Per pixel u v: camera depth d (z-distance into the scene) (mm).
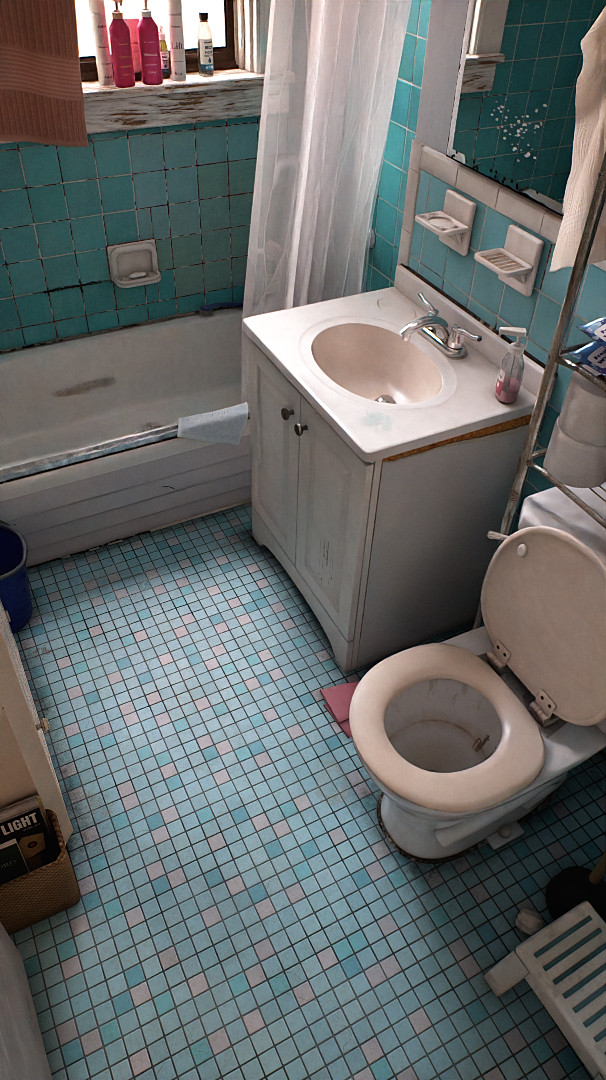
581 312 1577
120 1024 1469
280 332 1926
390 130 2220
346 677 2081
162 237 2634
